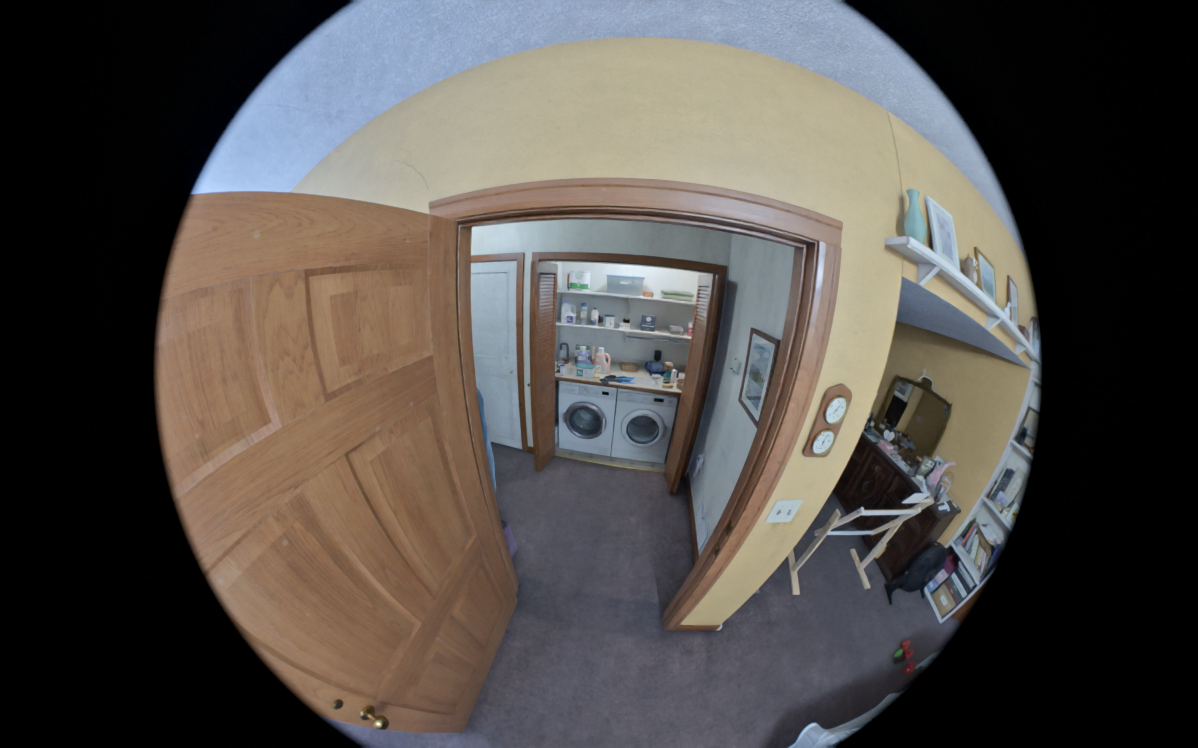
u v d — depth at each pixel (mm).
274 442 198
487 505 1007
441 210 593
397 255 433
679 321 2983
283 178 523
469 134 516
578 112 464
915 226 292
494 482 1194
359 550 335
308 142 412
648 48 354
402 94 444
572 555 1673
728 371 1789
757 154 422
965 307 316
